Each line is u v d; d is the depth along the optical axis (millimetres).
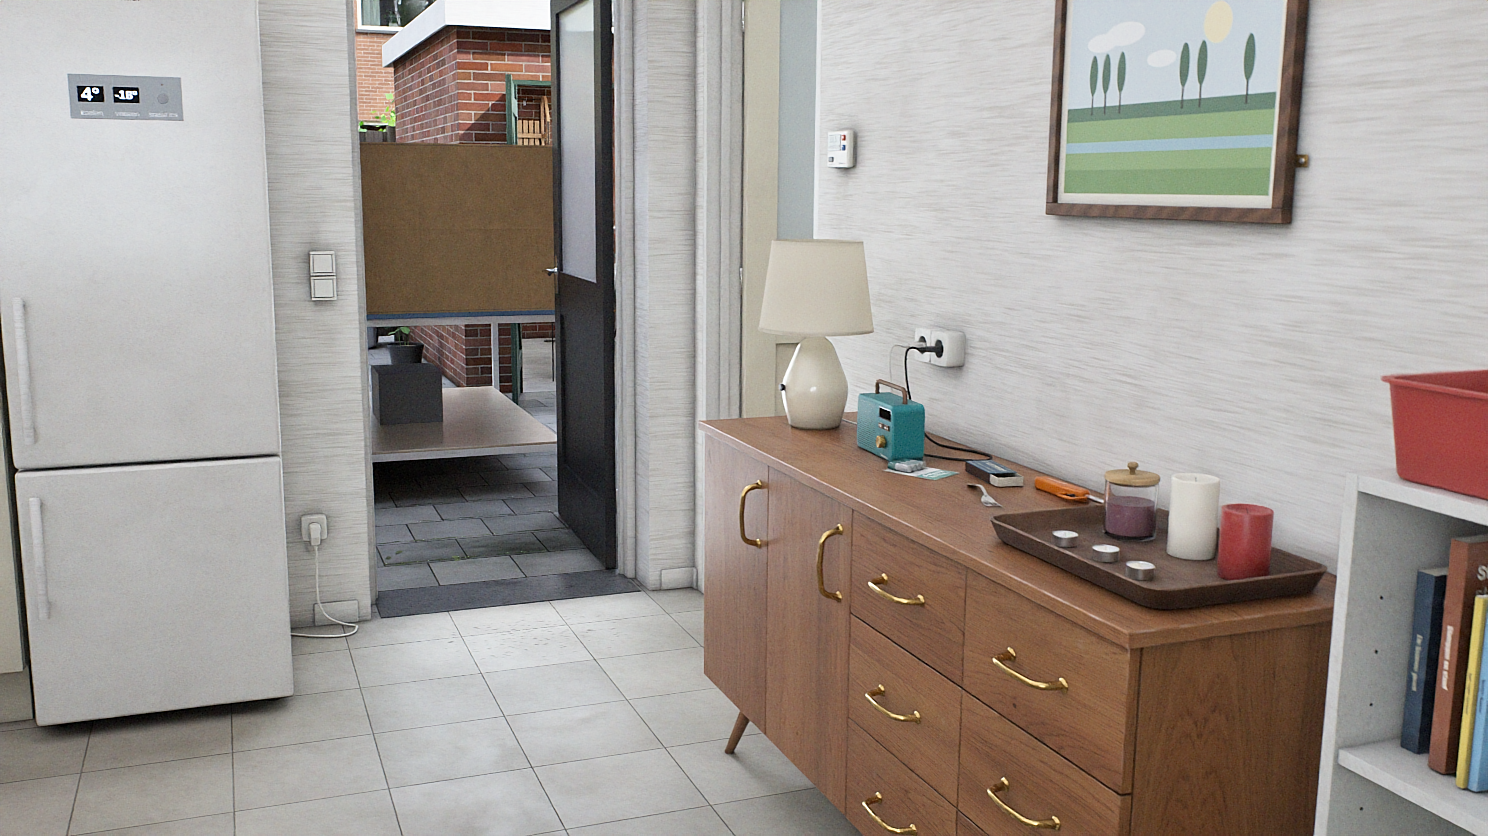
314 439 4069
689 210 4378
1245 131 2008
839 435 2938
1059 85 2429
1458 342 1696
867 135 3197
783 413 4459
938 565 2104
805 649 2621
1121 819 1704
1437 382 1473
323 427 4073
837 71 3331
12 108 3031
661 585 4555
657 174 4319
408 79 10482
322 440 4078
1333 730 1526
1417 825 1598
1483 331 1661
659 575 4554
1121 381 2340
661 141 4306
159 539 3296
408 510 5639
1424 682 1498
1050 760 1840
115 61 3090
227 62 3175
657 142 4302
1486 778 1414
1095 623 1705
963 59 2771
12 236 3073
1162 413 2242
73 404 3177
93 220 3127
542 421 7790
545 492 5990
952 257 2857
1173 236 2191
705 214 4291
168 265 3201
